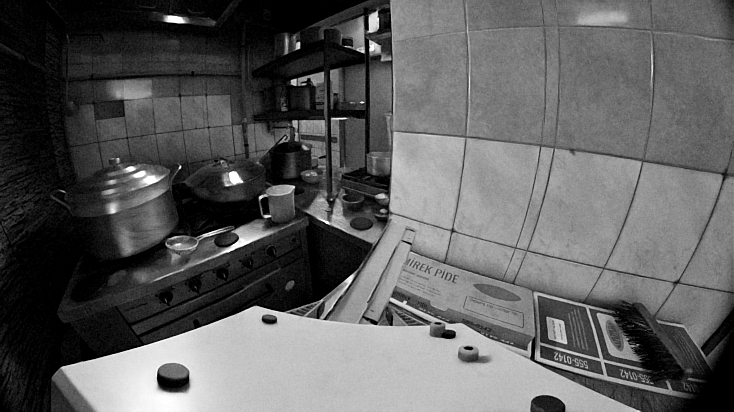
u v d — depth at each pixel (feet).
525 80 1.079
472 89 1.360
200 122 4.504
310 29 3.559
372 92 8.828
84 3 1.576
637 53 0.492
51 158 1.600
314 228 3.047
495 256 1.393
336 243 2.748
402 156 1.893
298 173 4.632
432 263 1.564
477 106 1.361
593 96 0.770
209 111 4.641
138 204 1.581
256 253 2.414
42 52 1.217
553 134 1.009
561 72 0.892
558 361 0.554
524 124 1.144
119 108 2.950
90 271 1.156
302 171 4.693
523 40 1.018
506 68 1.152
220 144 5.009
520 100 1.133
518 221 1.249
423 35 1.521
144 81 3.277
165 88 3.687
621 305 0.576
